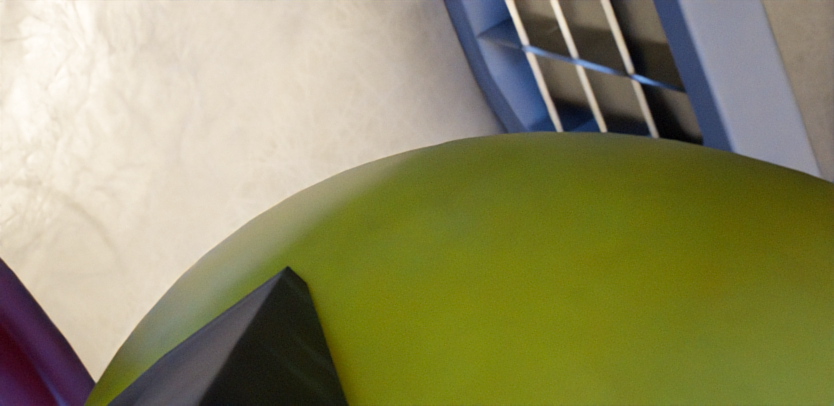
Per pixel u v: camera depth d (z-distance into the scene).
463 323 0.086
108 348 0.352
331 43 0.354
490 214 0.093
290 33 0.351
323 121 0.356
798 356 0.081
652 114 0.297
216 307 0.098
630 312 0.084
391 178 0.101
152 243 0.351
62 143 0.342
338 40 0.354
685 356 0.081
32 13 0.337
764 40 0.268
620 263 0.087
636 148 0.100
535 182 0.095
